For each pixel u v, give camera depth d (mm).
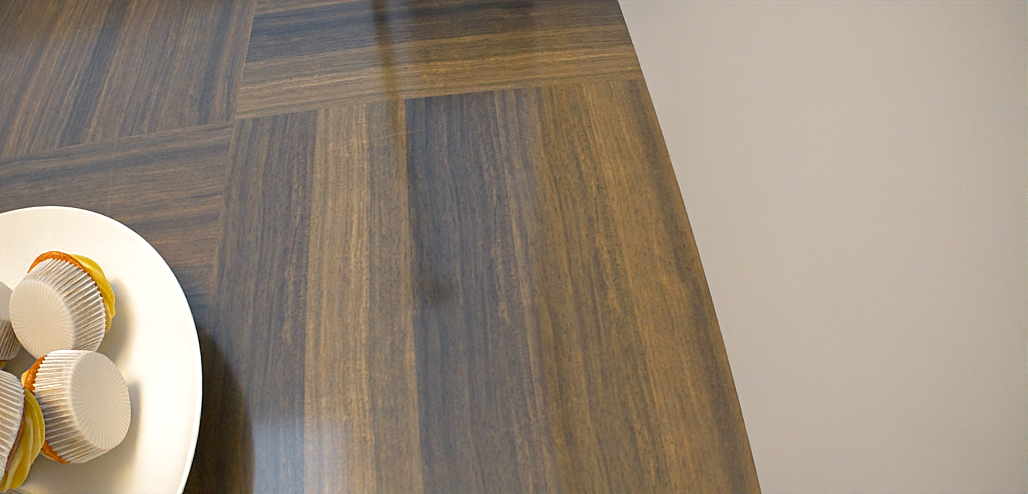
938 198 198
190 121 532
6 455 284
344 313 437
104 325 390
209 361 420
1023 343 162
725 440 387
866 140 238
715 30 377
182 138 522
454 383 411
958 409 193
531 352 420
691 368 411
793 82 292
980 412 182
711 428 391
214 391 409
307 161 504
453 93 536
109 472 370
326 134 518
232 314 438
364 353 422
